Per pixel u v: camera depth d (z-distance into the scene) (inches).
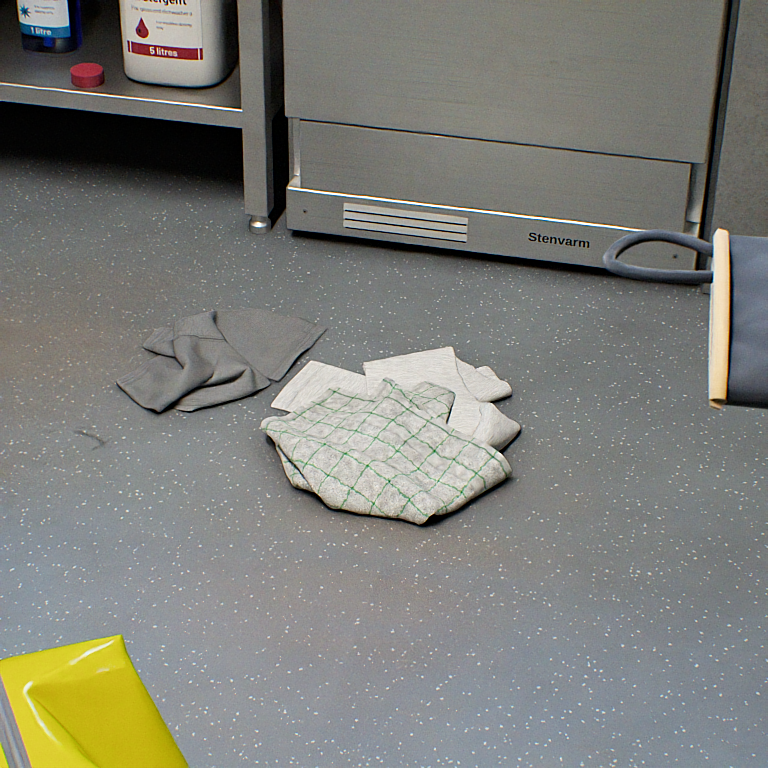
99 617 77.19
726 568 80.41
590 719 72.37
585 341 96.14
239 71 105.76
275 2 114.35
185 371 90.44
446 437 85.76
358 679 74.16
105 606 77.79
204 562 80.35
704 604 78.34
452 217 101.44
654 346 95.80
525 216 100.42
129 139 115.87
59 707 54.71
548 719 72.34
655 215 98.48
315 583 79.23
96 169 112.29
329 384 92.05
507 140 97.82
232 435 88.54
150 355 94.51
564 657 75.41
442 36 95.38
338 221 103.34
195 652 75.41
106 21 111.85
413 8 94.89
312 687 73.73
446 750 70.84
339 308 98.69
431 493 83.29
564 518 83.31
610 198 98.55
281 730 71.66
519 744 71.16
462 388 91.10
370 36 96.33
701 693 73.70
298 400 90.84
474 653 75.56
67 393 91.46
